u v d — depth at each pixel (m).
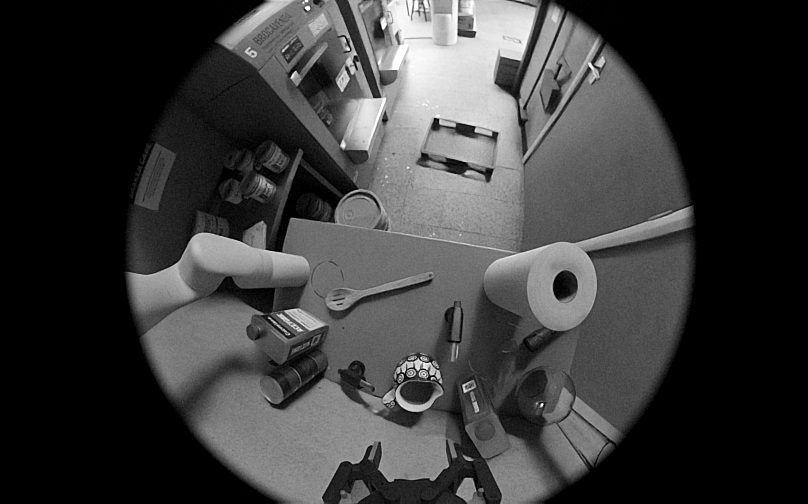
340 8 0.528
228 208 0.758
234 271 0.258
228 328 0.509
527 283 0.218
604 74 0.347
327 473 0.169
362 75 0.928
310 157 0.923
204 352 0.321
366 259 0.489
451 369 0.421
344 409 0.354
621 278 0.394
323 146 0.815
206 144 0.597
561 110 0.743
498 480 0.176
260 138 0.732
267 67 0.368
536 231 1.084
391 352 0.446
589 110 0.518
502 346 0.413
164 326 0.286
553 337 0.395
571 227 0.720
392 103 1.552
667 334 0.177
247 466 0.113
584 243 0.602
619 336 0.346
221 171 0.745
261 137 0.724
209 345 0.362
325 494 0.065
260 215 0.709
